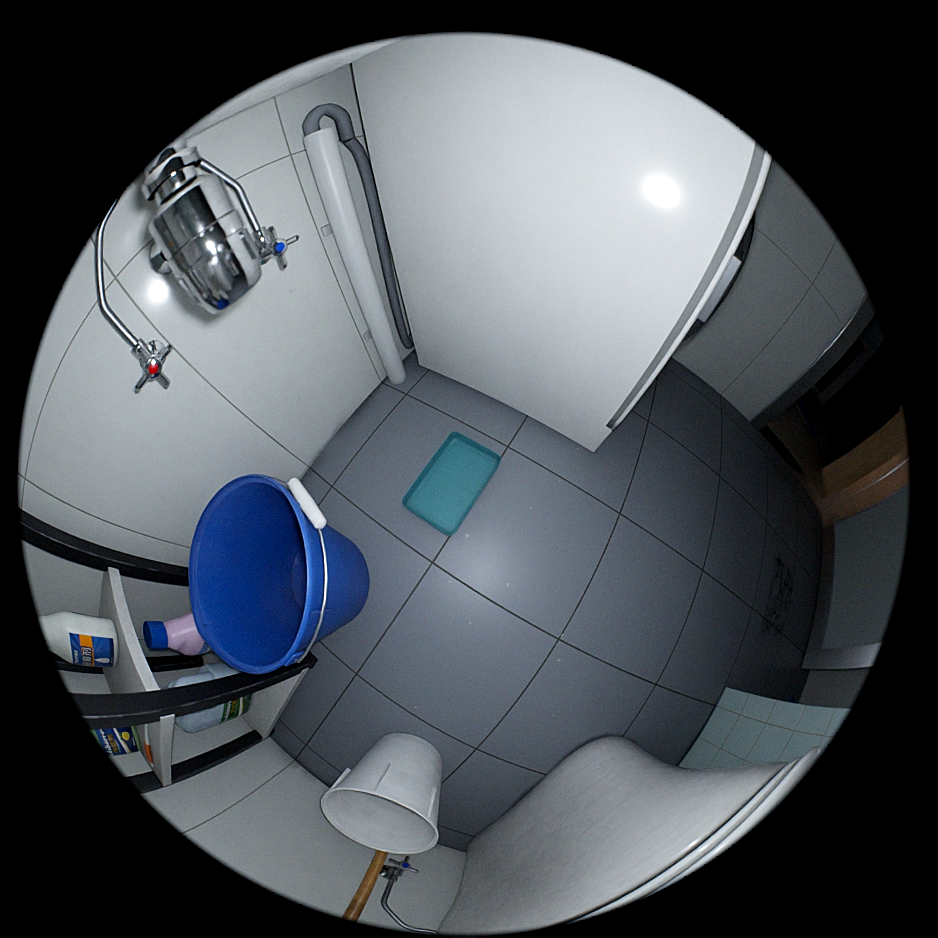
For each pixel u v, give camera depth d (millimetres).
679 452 563
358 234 285
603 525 512
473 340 476
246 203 116
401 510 543
